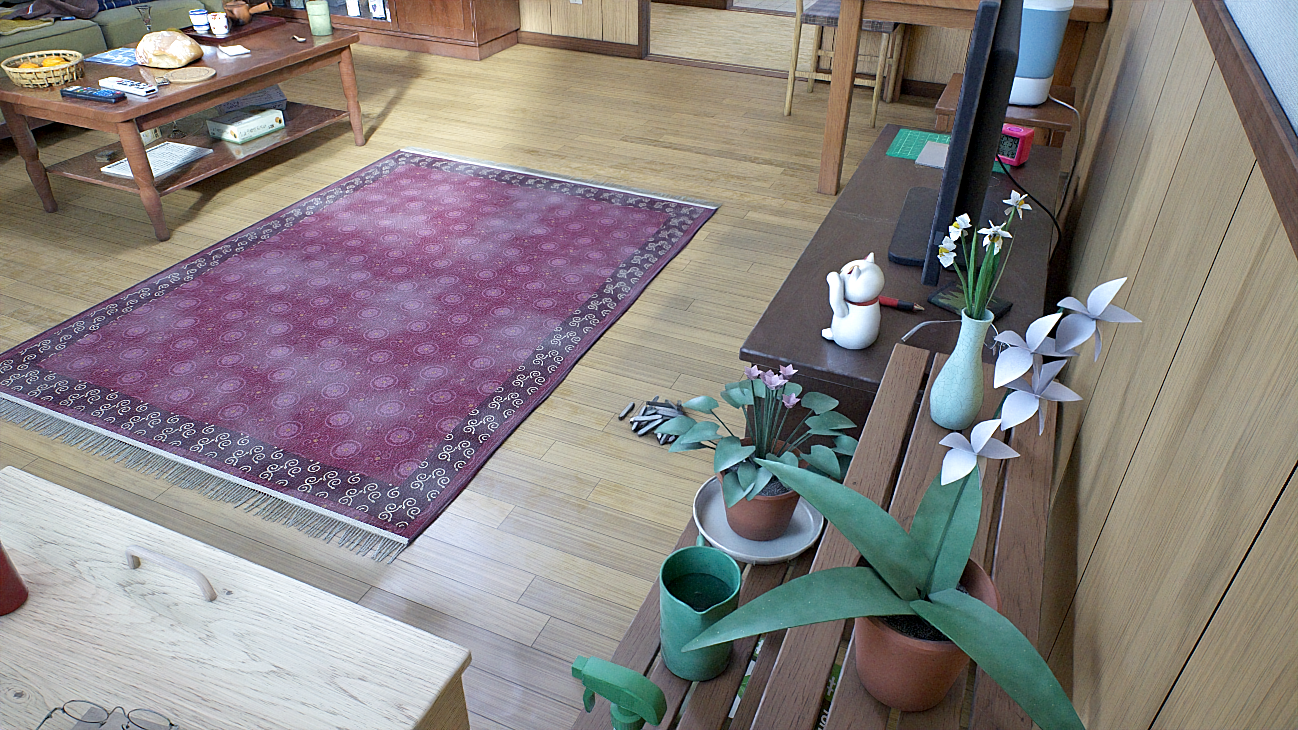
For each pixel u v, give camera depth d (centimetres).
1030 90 239.8
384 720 90.7
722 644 107.8
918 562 75.6
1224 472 55.2
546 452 197.2
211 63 297.4
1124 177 137.0
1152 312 89.7
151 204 274.6
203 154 305.5
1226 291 64.9
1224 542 52.1
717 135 374.8
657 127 382.3
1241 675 44.7
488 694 145.0
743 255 280.4
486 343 233.5
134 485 186.0
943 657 70.0
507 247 281.3
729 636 67.7
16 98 267.2
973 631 68.5
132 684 93.8
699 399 129.7
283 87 422.7
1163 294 86.6
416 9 459.7
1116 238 128.8
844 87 300.3
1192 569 56.6
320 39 326.3
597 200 313.6
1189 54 106.5
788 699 77.9
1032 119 234.4
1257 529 47.5
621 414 207.7
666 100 414.6
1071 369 142.2
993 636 67.5
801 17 372.9
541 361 226.6
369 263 270.7
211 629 100.0
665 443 200.5
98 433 199.7
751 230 296.1
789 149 361.9
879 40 421.3
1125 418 89.8
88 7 353.5
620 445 199.6
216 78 282.9
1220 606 50.1
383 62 462.0
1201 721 48.6
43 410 206.1
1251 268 60.3
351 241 283.2
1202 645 51.4
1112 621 74.0
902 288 163.4
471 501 183.5
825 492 80.6
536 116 392.2
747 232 294.8
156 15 369.2
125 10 363.4
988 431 63.1
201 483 186.9
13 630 99.5
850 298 140.8
